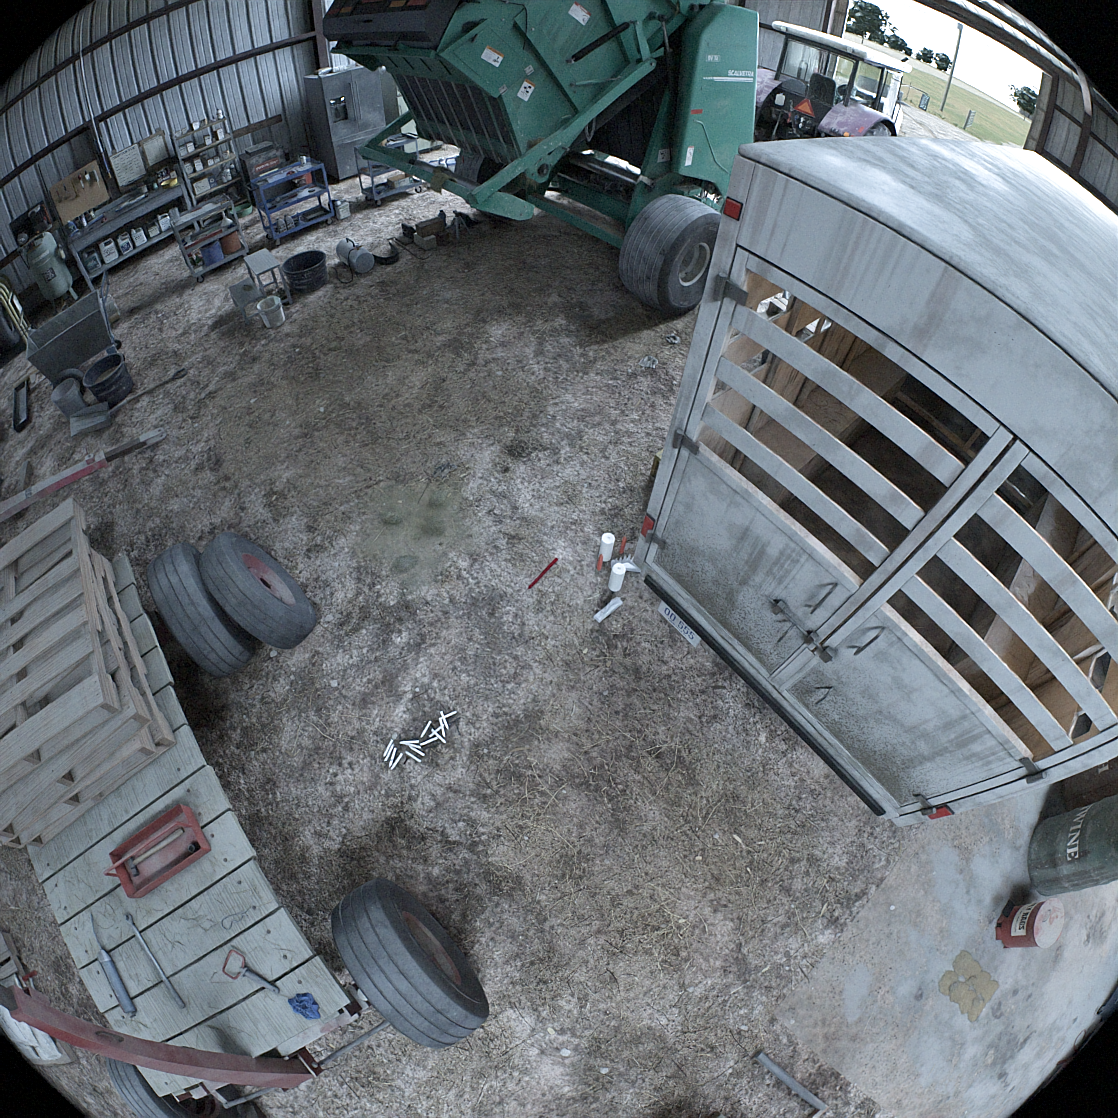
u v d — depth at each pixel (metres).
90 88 3.828
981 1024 1.860
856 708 2.152
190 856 1.732
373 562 3.492
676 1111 1.851
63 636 1.766
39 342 4.116
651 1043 2.075
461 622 3.287
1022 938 1.945
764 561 2.171
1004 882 2.359
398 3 2.325
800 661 2.299
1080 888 1.947
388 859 2.556
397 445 4.032
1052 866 2.167
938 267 0.996
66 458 4.006
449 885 2.503
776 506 1.976
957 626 1.509
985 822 2.584
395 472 3.891
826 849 2.584
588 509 3.749
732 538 2.262
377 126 6.663
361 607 3.320
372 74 5.928
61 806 1.701
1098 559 2.148
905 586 1.625
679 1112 1.847
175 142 5.221
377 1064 1.965
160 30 3.878
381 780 2.776
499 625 3.284
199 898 1.716
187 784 1.961
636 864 2.580
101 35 3.127
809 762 2.855
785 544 2.015
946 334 1.079
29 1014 0.584
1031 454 1.042
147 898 1.677
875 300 1.187
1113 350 0.845
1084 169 5.542
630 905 2.466
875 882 2.467
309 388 4.386
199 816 1.896
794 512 3.152
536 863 2.579
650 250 4.282
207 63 4.899
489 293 5.154
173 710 2.128
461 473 3.894
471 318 4.906
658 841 2.643
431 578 3.441
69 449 4.067
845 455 1.567
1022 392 0.984
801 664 2.304
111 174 5.084
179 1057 1.058
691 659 3.191
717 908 2.449
